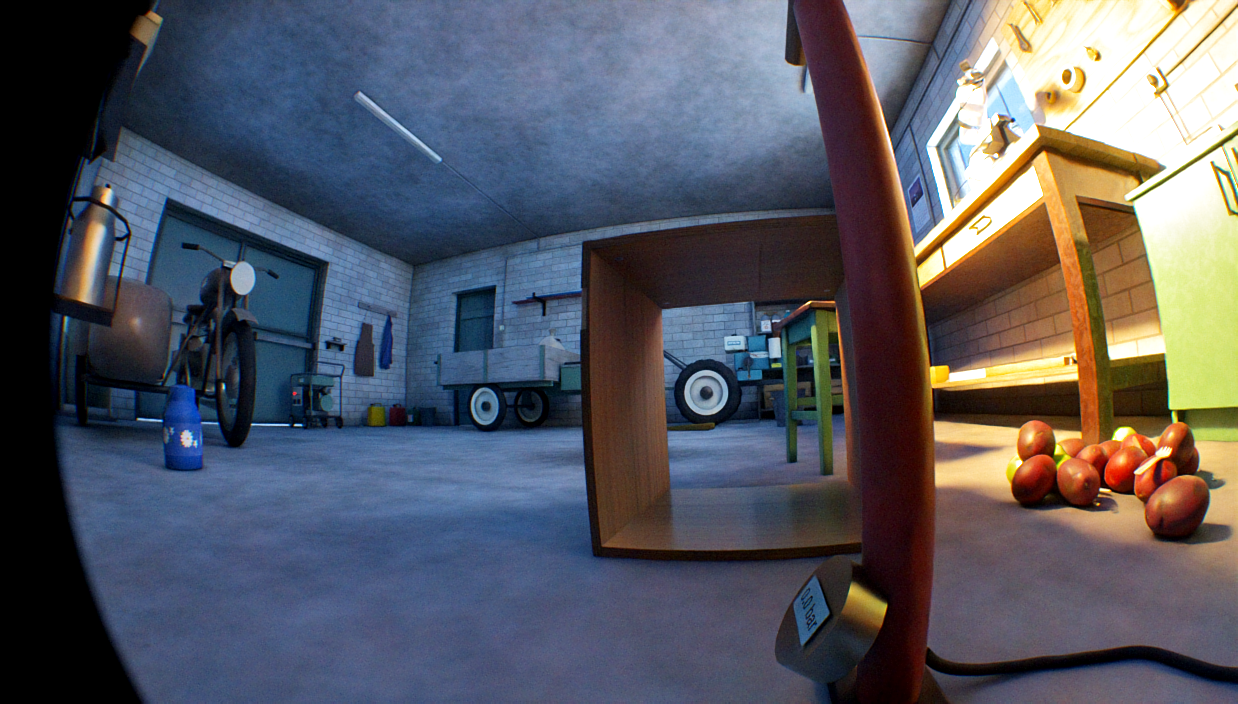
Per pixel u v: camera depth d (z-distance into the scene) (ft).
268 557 0.822
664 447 2.821
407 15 4.596
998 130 3.118
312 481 2.303
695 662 0.839
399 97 6.775
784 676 0.758
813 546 1.518
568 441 8.049
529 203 13.806
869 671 0.576
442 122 8.289
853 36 0.706
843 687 0.641
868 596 0.566
